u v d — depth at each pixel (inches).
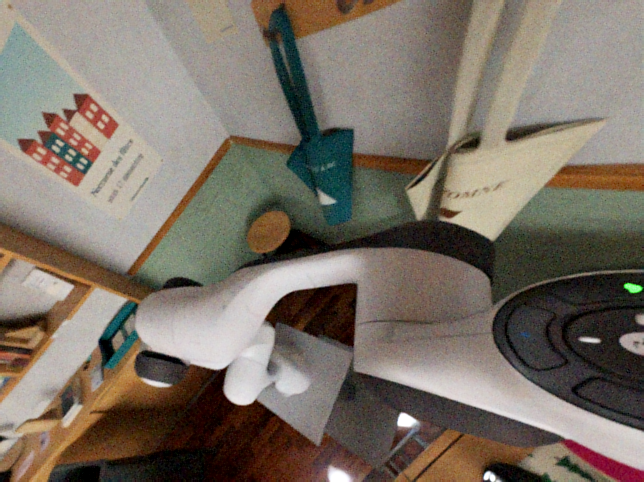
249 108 42.91
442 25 19.49
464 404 6.97
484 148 20.78
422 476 23.47
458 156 21.79
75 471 61.42
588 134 19.65
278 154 48.91
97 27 40.80
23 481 61.81
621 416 4.83
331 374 35.62
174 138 52.45
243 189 67.05
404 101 24.66
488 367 5.93
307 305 74.33
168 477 60.12
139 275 64.29
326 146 33.28
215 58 38.95
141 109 47.48
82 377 66.01
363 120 29.12
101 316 64.30
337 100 29.30
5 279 50.16
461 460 22.63
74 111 43.30
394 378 7.92
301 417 35.84
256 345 26.91
